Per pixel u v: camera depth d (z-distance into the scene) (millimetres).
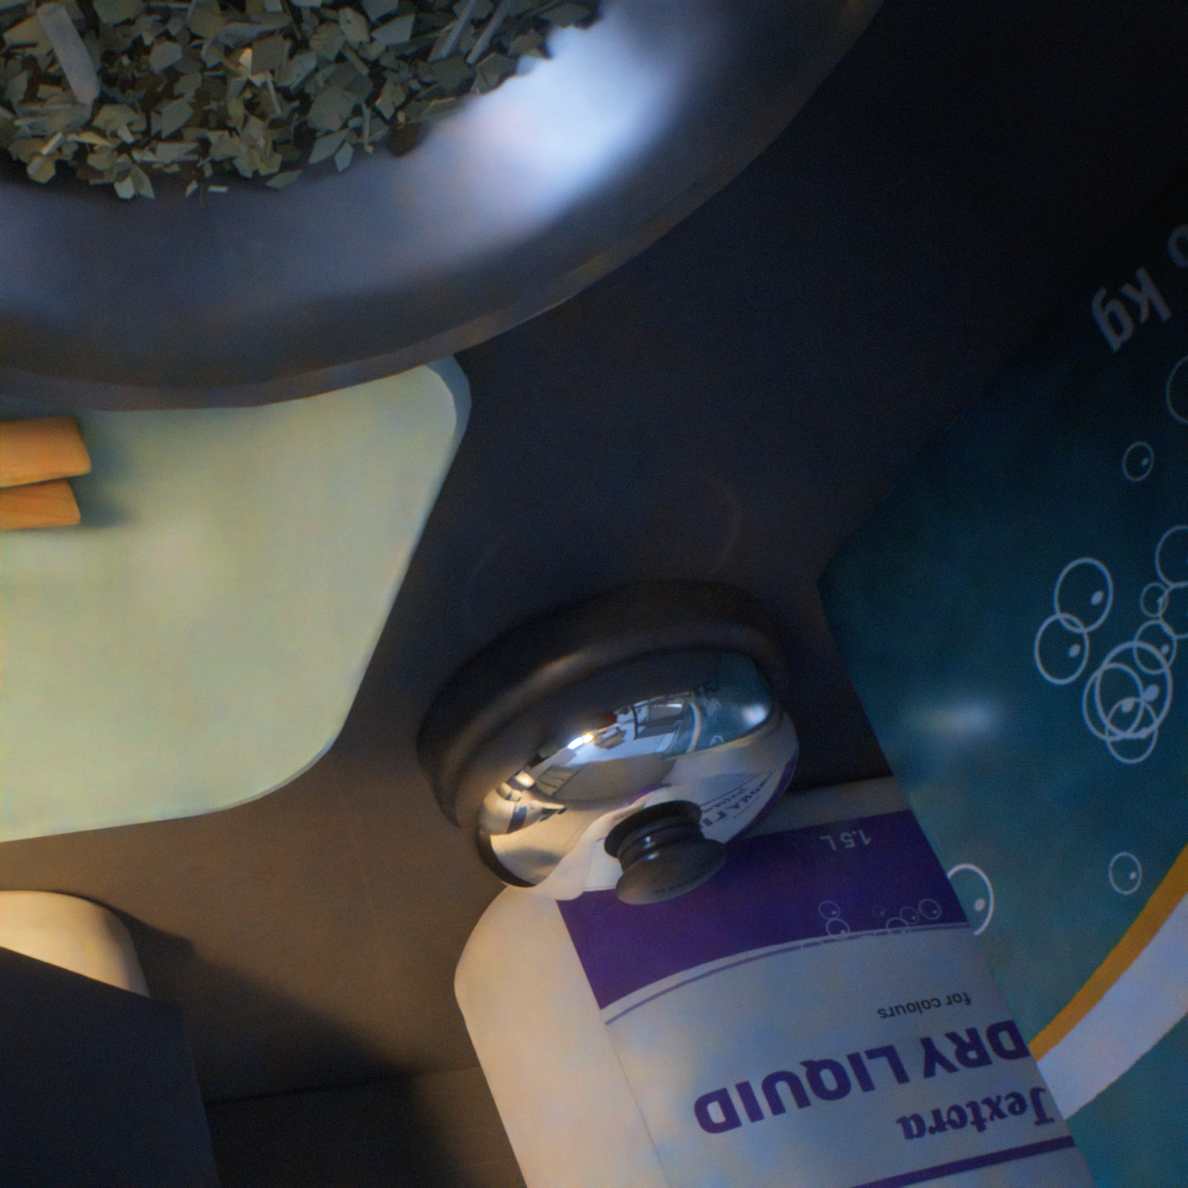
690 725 416
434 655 423
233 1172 565
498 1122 599
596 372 364
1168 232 366
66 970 119
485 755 427
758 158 332
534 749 419
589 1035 490
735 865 501
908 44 321
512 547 400
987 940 406
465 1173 588
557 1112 496
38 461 323
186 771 347
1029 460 392
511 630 424
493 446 373
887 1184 470
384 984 544
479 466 377
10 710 343
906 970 496
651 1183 475
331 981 534
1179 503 366
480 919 520
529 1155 512
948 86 331
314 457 320
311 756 342
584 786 419
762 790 436
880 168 343
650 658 421
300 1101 582
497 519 391
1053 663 390
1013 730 398
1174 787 370
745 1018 484
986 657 402
